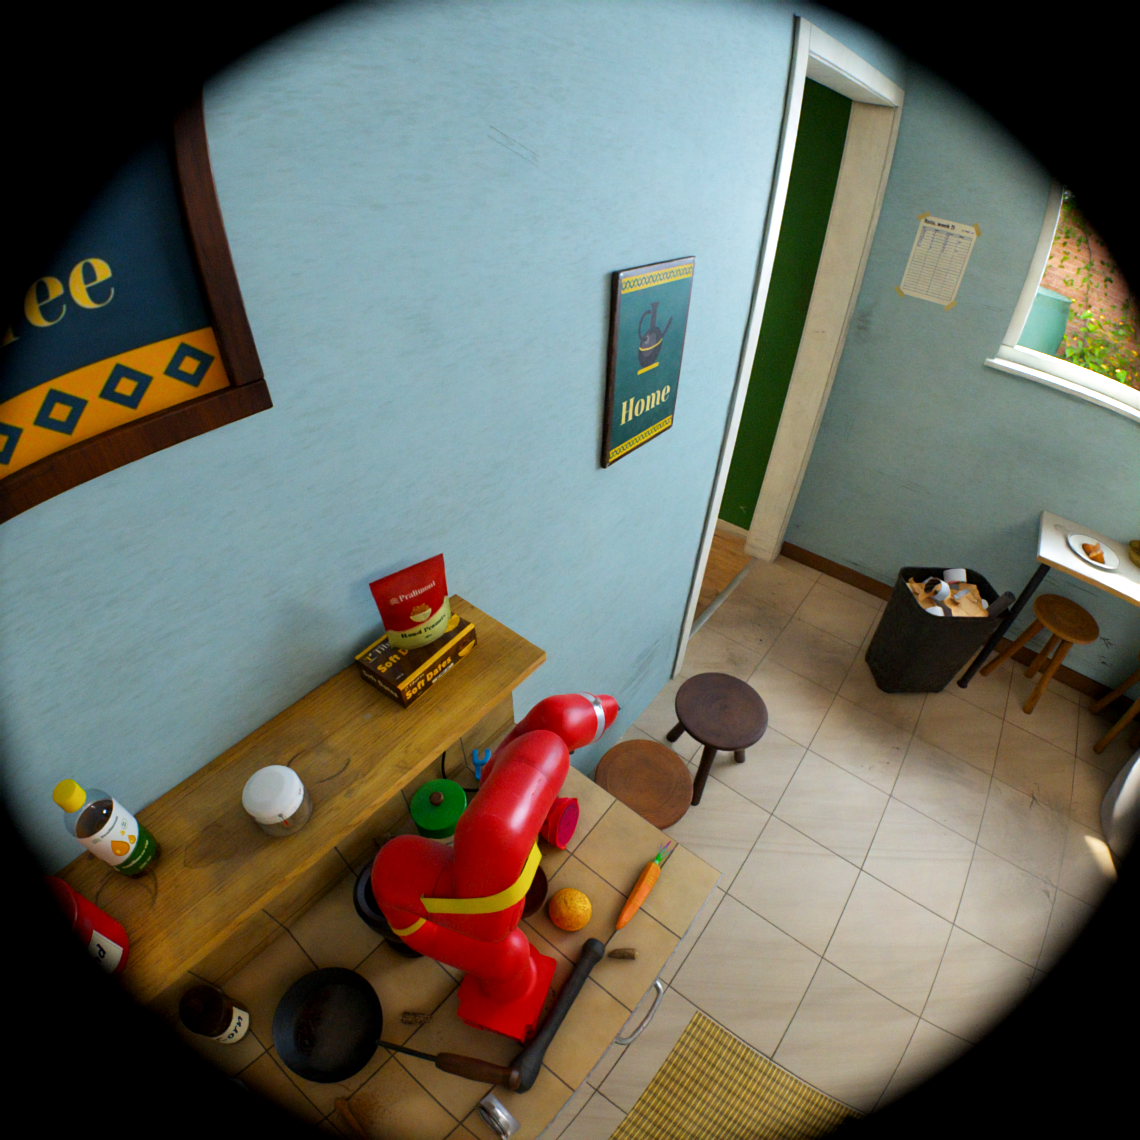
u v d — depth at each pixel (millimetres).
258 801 533
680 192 883
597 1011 815
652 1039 1305
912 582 2084
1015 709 2152
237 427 500
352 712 696
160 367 417
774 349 2419
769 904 1583
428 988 831
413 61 456
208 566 534
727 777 1922
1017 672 2313
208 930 480
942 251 1808
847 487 2528
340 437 597
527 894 955
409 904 535
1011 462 2013
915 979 1391
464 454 762
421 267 580
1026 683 2263
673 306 1002
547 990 833
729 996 1386
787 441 2473
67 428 377
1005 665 2347
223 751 641
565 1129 1133
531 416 841
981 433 2038
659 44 681
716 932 1522
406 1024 786
